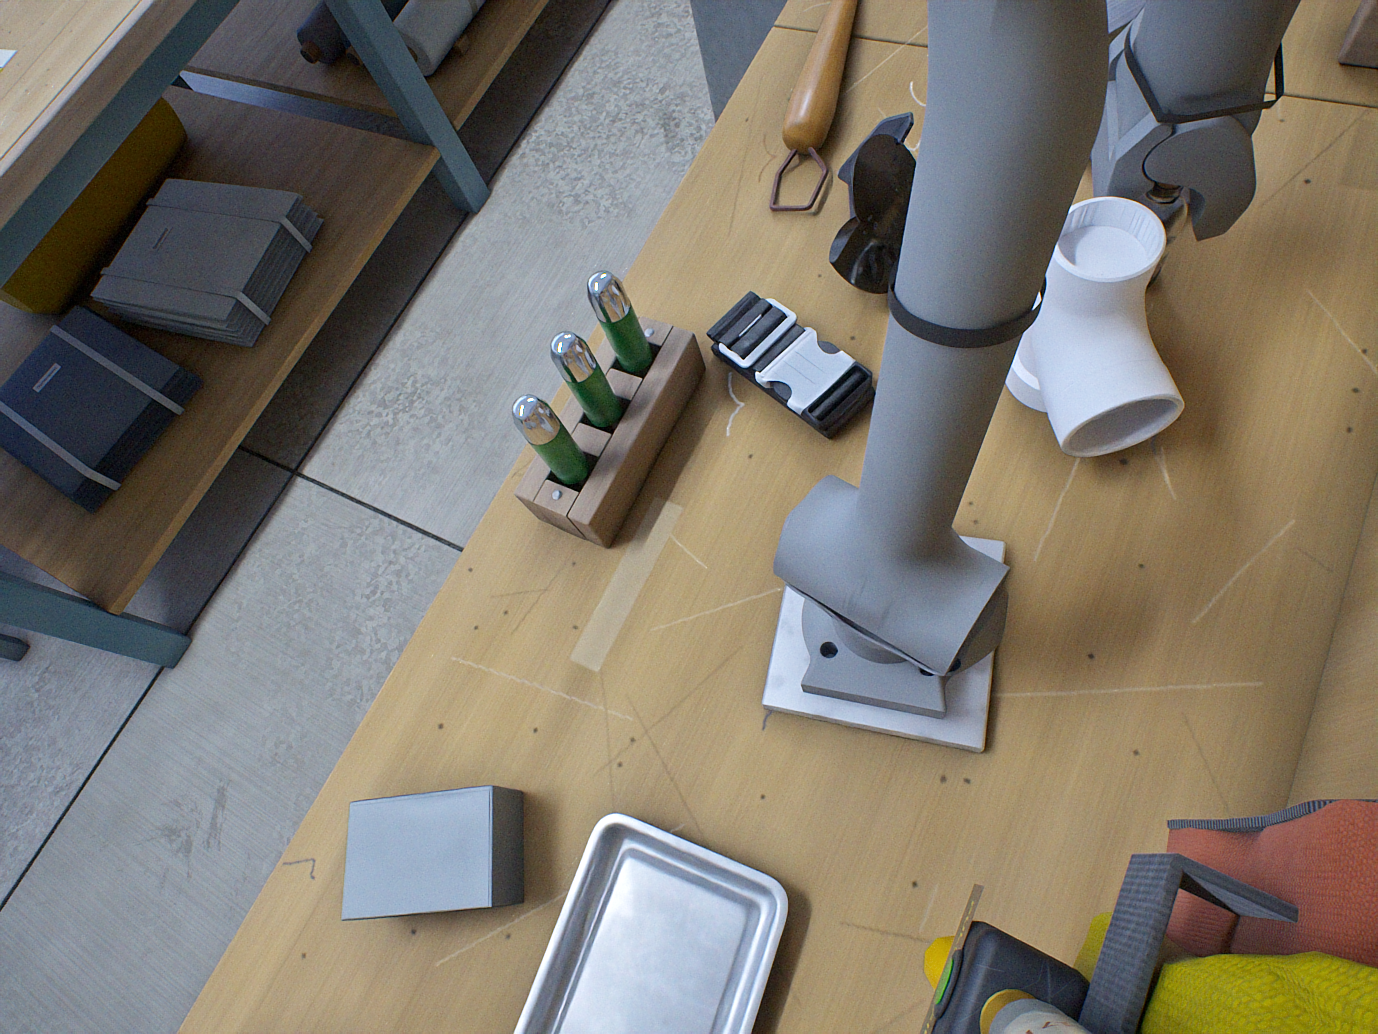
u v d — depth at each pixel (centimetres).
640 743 53.8
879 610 39.6
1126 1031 20.4
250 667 164.5
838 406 57.0
